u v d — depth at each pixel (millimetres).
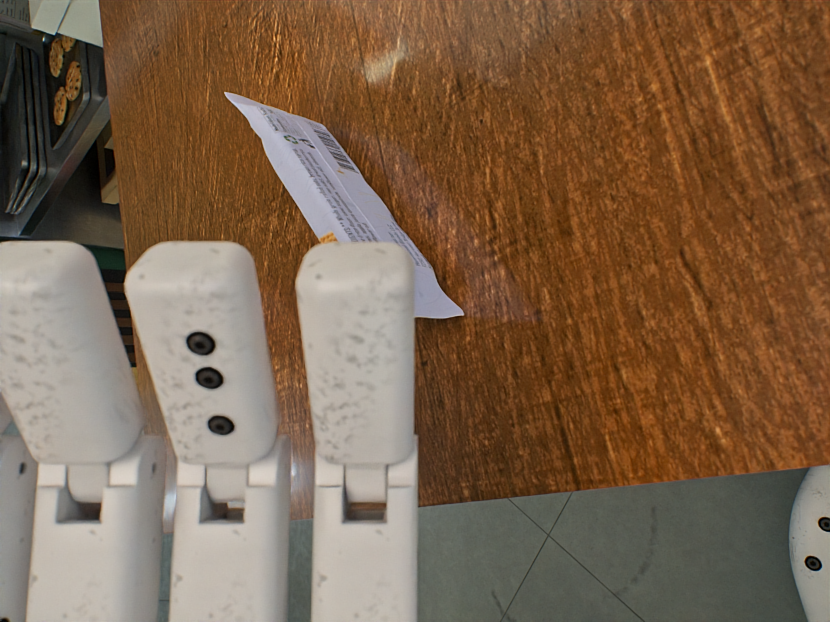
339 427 78
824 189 174
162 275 67
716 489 851
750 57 188
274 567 84
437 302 260
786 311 181
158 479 91
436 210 281
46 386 74
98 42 1155
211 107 438
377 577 82
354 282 67
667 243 206
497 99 257
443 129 278
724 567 843
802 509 459
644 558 923
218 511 91
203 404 75
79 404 75
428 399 284
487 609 1133
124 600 82
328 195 260
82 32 1124
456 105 273
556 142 236
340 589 82
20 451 89
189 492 83
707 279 197
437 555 1223
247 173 402
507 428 252
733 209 191
